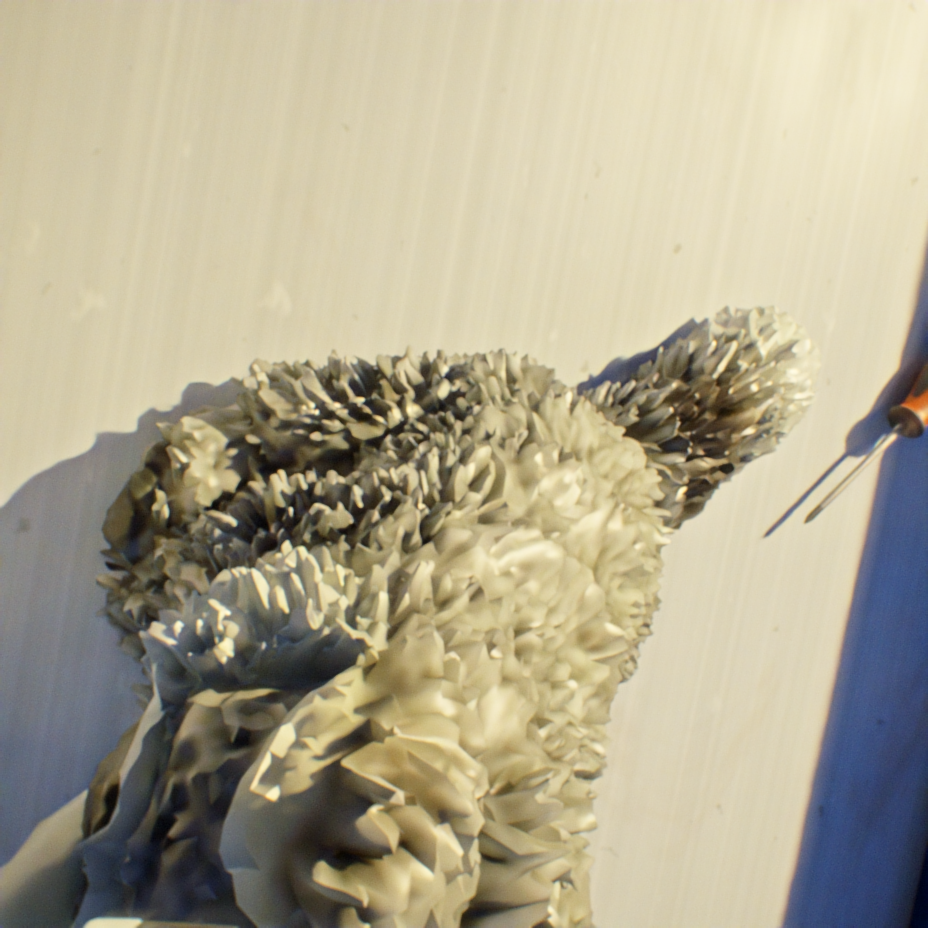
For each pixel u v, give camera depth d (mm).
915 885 490
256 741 137
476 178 321
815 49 381
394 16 300
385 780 112
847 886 464
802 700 431
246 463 263
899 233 417
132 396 280
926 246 427
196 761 137
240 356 292
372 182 304
